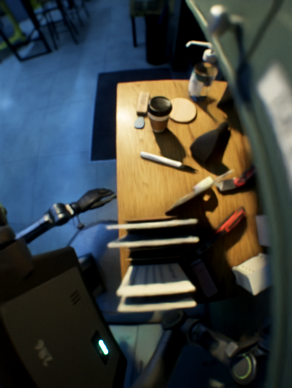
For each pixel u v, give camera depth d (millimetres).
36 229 526
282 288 88
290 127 82
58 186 1245
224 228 364
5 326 119
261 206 417
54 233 1154
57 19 1988
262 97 103
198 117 488
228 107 499
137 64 1570
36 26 1307
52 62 1642
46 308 193
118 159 456
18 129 1399
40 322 167
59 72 1582
